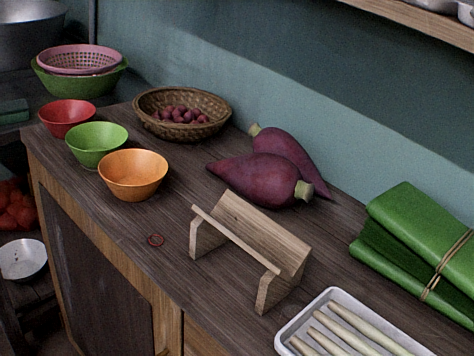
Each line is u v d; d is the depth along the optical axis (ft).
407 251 2.055
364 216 2.655
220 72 3.140
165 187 2.356
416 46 2.188
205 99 3.179
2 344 3.748
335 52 2.499
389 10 1.406
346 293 1.939
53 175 2.283
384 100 2.432
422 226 2.022
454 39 1.314
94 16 3.850
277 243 1.856
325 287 2.043
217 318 1.717
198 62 3.246
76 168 2.274
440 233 2.025
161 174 2.284
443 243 1.966
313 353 1.618
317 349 1.712
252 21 2.776
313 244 2.292
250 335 1.693
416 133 2.391
